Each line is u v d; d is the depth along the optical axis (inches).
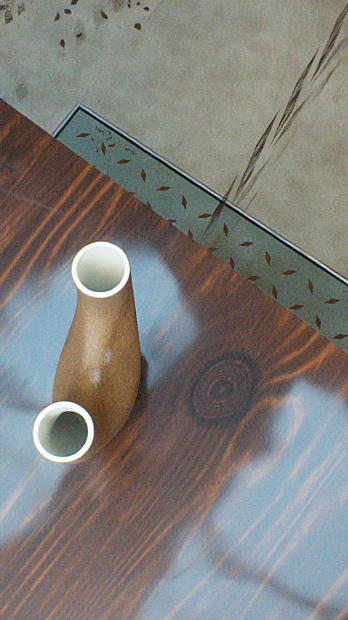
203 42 78.43
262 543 35.79
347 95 77.08
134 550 35.75
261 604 35.21
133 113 76.75
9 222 39.27
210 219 74.29
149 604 35.23
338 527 35.94
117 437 36.89
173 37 78.57
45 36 78.65
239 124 76.44
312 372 37.53
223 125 76.43
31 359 37.73
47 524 36.02
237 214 74.39
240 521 36.01
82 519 36.06
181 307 38.27
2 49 78.35
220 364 37.63
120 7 79.35
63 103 77.02
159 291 38.45
